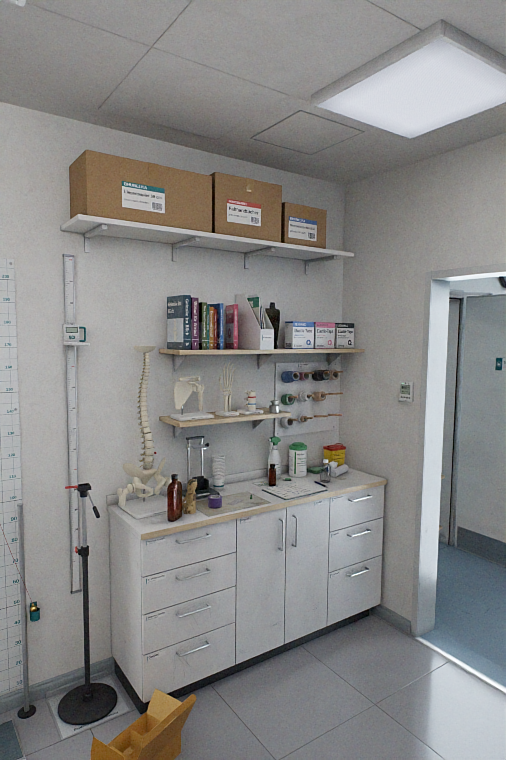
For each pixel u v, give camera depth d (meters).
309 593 2.839
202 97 2.113
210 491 2.775
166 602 2.332
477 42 1.683
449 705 2.460
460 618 3.224
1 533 2.319
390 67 1.779
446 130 2.434
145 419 2.545
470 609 3.332
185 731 2.280
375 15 1.560
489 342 3.961
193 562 2.396
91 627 2.607
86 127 2.394
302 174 3.122
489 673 2.698
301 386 3.243
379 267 3.132
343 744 2.218
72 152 2.368
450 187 2.706
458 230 2.679
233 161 2.854
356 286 3.297
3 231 2.233
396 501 3.101
